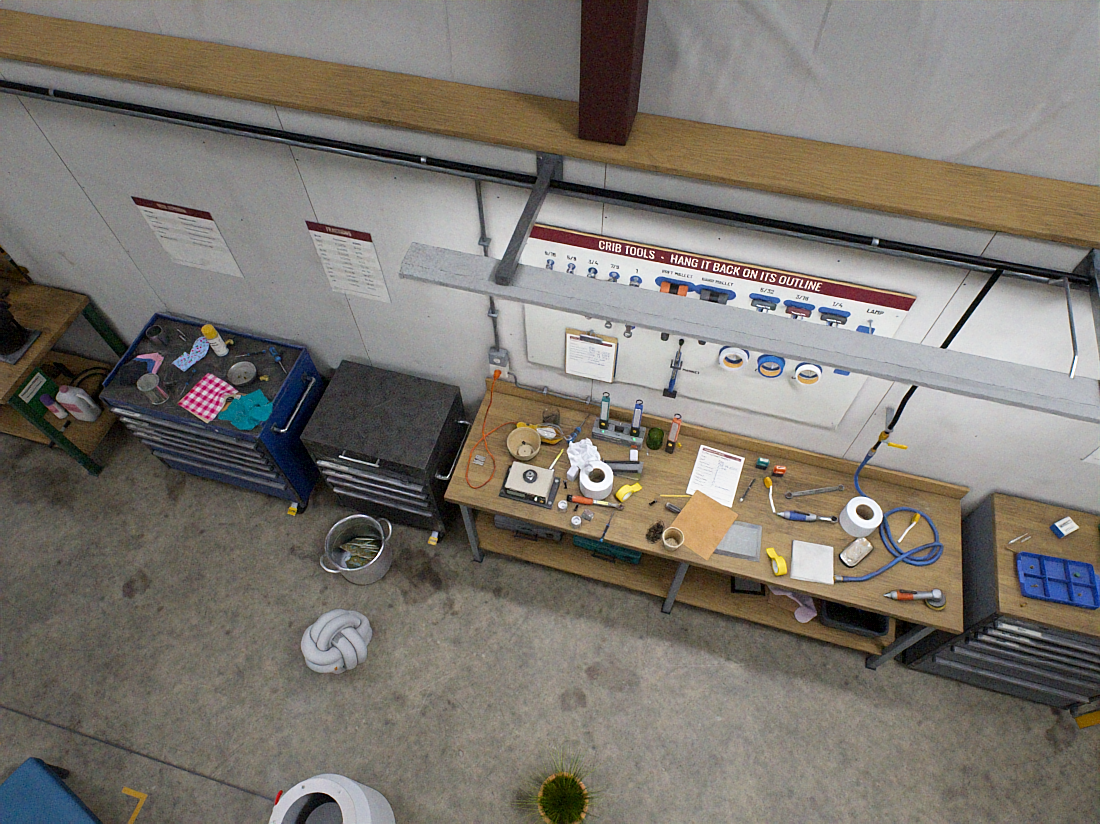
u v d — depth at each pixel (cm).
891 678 380.2
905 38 205.7
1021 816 345.3
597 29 205.6
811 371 284.1
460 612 402.0
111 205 333.7
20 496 444.5
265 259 335.0
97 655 391.8
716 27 218.1
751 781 354.8
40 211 354.4
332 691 380.1
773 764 358.8
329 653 363.8
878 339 206.2
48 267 398.4
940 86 213.9
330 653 363.9
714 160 231.7
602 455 350.0
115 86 270.2
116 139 294.7
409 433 354.2
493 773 358.2
